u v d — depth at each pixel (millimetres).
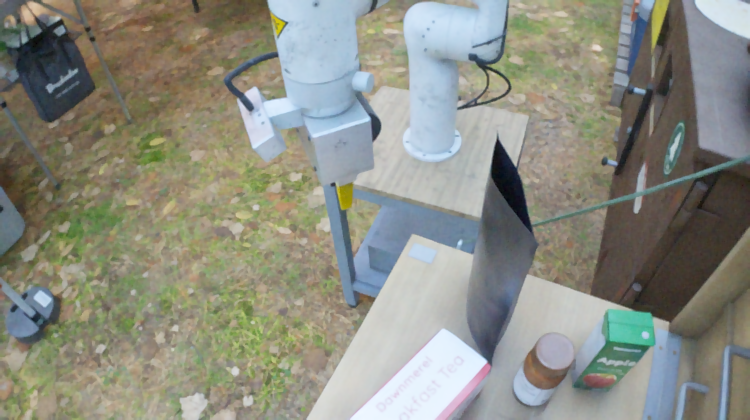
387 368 500
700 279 649
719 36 679
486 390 474
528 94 1993
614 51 2237
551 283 556
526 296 547
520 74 2107
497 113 1053
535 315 529
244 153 1844
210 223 1603
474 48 744
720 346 412
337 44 394
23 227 1634
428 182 919
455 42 751
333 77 415
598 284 1068
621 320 388
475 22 730
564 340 400
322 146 449
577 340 502
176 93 2195
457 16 742
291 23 373
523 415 452
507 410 457
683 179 384
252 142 430
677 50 854
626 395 452
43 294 1376
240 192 1696
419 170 943
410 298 558
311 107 437
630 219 925
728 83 582
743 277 390
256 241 1540
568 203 1560
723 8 754
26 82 1432
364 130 455
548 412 451
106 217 1660
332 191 977
